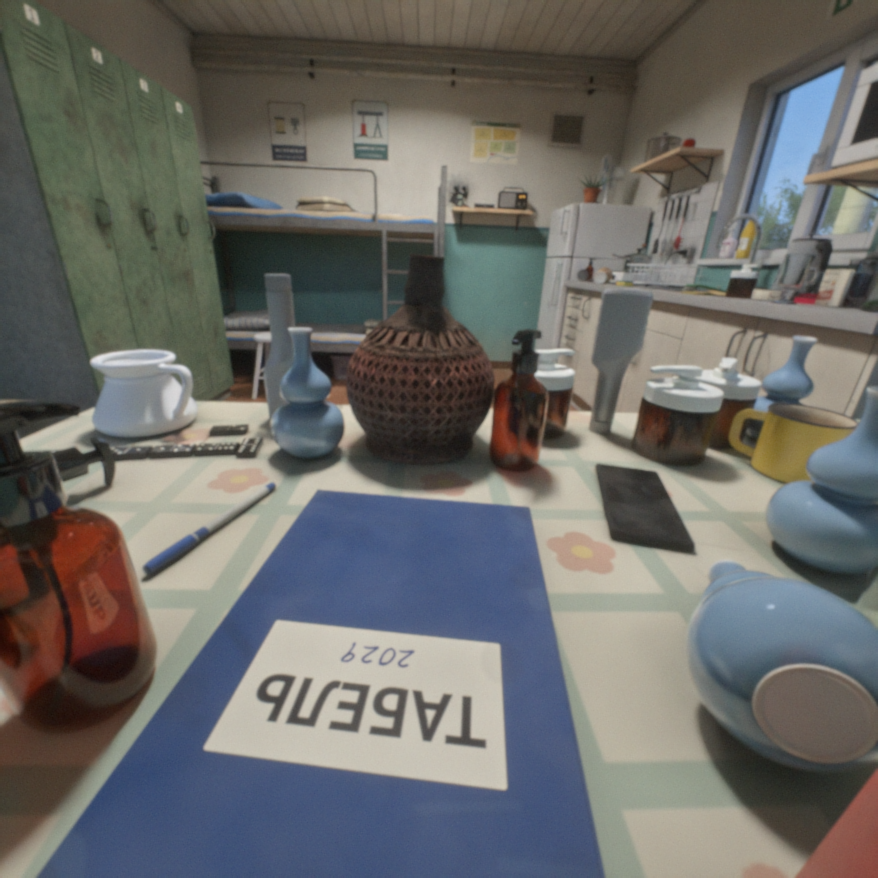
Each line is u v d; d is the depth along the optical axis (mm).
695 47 2609
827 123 1833
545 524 400
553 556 355
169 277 2285
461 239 3818
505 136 3515
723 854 174
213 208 2949
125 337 1957
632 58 3281
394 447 502
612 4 2624
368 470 490
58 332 1703
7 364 1747
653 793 195
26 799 182
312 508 380
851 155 1257
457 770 186
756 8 2116
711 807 190
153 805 169
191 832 162
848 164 1285
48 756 198
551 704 217
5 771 191
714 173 2420
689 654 219
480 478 481
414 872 154
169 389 566
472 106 3428
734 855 174
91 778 191
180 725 199
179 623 275
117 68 1848
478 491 454
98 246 1777
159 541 353
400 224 2977
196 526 375
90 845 156
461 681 227
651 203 3103
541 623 266
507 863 157
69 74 1600
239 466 485
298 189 3623
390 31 3050
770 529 366
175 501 412
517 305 4061
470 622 265
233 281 3897
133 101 1958
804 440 473
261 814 168
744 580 220
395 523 363
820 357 1148
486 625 263
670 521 394
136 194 2002
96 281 1772
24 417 176
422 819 169
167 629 270
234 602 294
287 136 3468
